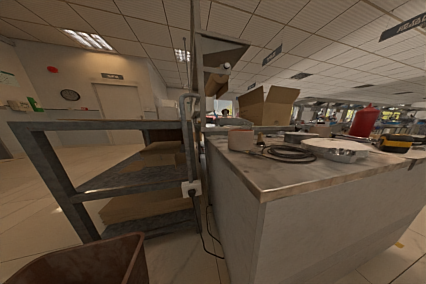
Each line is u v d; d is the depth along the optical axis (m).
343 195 0.209
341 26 1.796
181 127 0.453
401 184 0.292
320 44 2.218
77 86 2.532
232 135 0.318
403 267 0.515
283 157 0.273
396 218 0.392
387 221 0.368
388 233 0.429
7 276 0.481
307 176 0.180
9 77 2.039
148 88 2.924
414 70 3.315
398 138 0.309
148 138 1.250
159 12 1.578
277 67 3.154
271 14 1.603
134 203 0.649
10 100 1.992
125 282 0.292
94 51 2.444
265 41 2.140
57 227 0.703
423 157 0.281
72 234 0.660
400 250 0.583
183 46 2.288
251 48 2.346
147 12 1.578
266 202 0.149
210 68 0.593
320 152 0.309
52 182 0.384
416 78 3.913
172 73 3.577
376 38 2.055
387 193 0.281
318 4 1.463
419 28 1.832
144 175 0.582
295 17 1.647
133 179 0.542
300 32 1.924
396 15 1.613
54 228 0.697
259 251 0.181
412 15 1.611
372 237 0.378
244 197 0.216
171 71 3.435
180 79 4.077
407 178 0.291
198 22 0.512
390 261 0.537
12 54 2.105
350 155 0.232
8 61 2.049
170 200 0.685
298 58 2.708
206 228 0.700
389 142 0.319
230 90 5.490
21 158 2.000
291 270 0.249
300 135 0.426
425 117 8.106
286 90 0.812
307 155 0.279
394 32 1.530
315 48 2.338
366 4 1.462
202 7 1.508
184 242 0.619
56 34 1.983
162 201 0.669
